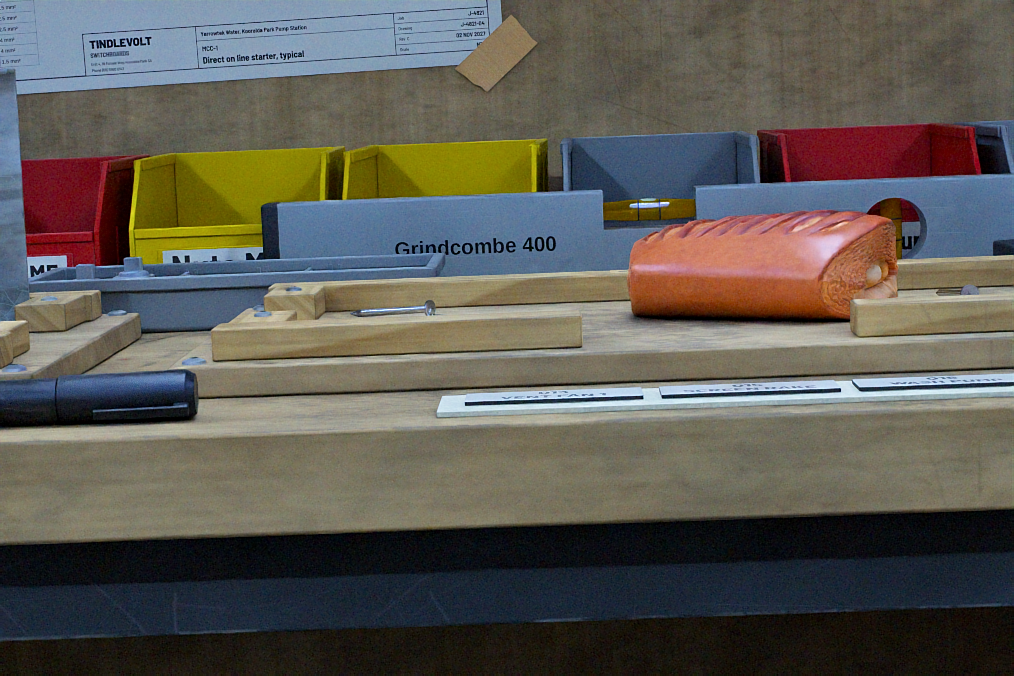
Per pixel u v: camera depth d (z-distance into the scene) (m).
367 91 1.450
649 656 1.486
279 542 0.805
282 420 0.790
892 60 1.442
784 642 1.484
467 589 0.805
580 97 1.448
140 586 0.808
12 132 1.028
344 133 1.453
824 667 1.485
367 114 1.452
